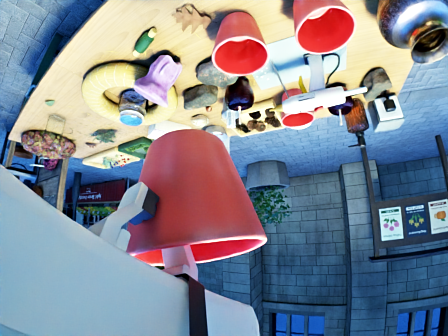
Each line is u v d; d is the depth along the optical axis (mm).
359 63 459
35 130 758
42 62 929
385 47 387
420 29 200
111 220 78
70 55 397
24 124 687
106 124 780
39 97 532
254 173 4373
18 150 2161
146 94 418
